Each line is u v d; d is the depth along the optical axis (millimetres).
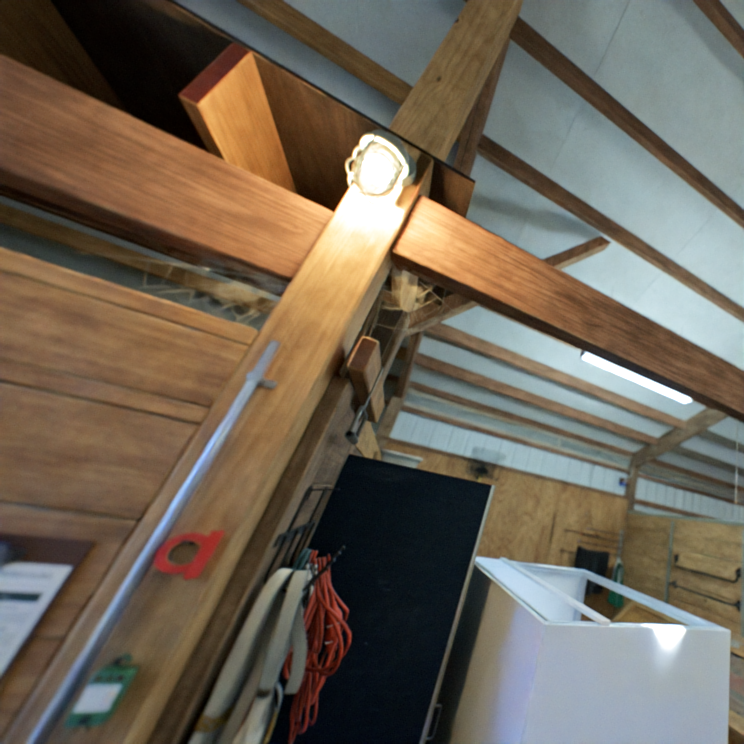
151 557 580
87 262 3006
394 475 1368
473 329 3599
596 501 5184
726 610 3489
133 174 722
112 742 535
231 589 699
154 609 586
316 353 787
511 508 4518
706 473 6535
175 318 682
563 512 4875
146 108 1063
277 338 757
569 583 2442
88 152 695
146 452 622
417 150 1033
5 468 544
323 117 990
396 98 1973
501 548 4340
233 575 705
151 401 639
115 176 707
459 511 1458
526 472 4722
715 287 3147
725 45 1879
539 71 1972
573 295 1247
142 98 1035
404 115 1038
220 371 697
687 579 4025
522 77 1994
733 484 6899
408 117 1043
